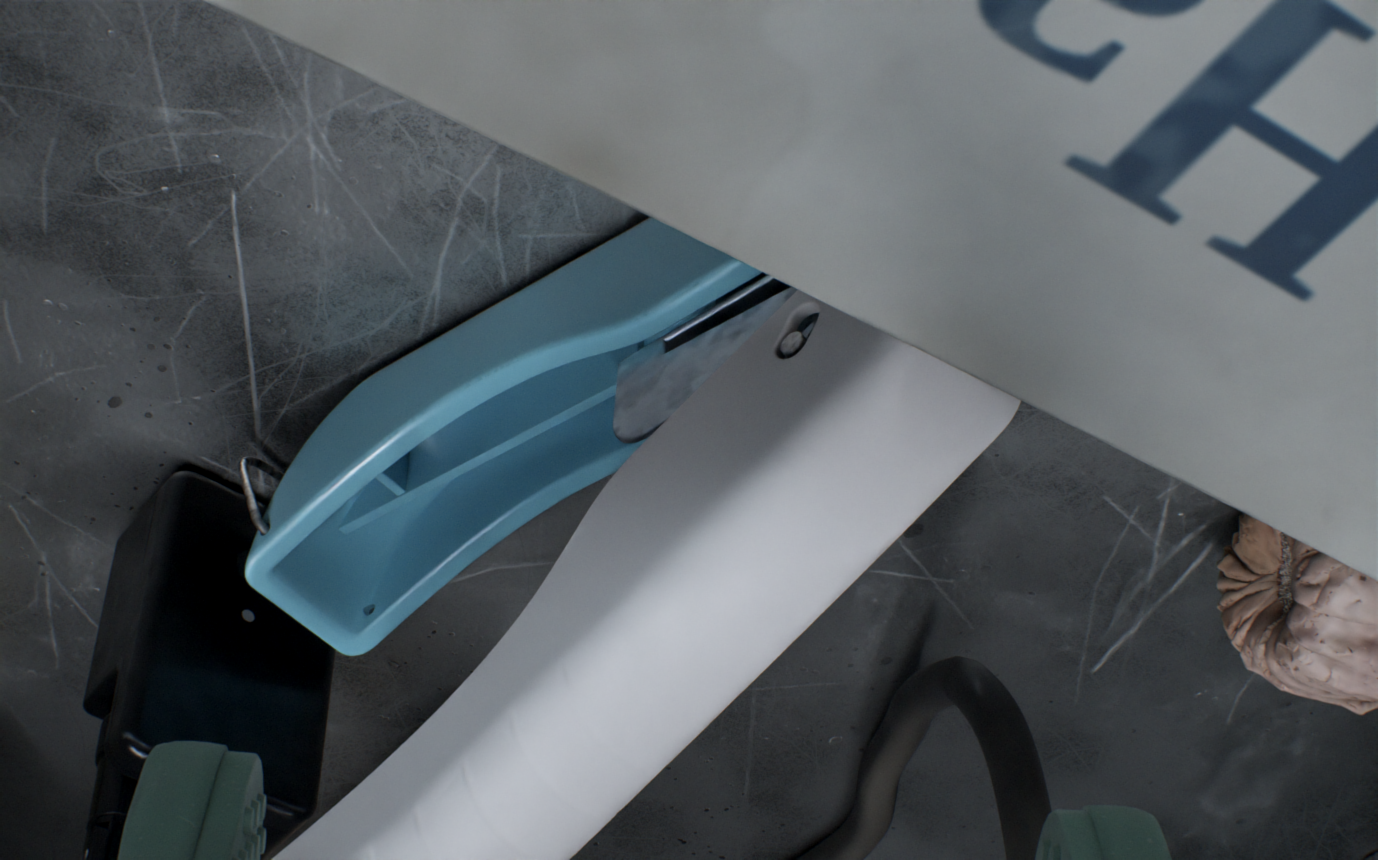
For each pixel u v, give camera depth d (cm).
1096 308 23.8
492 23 21.2
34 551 38.5
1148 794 43.9
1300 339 24.2
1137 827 22.5
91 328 34.7
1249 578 36.3
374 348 35.0
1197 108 21.9
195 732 33.7
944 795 43.9
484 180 32.6
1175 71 21.6
